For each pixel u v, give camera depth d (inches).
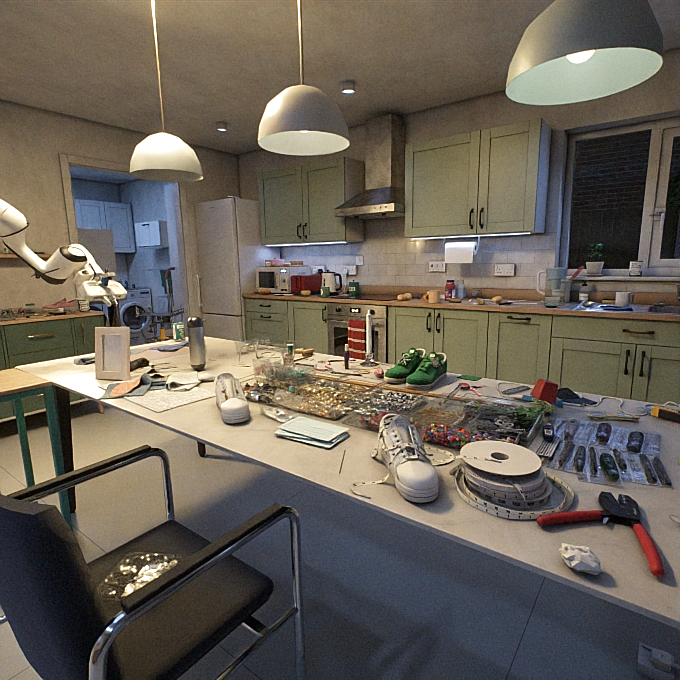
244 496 89.44
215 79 114.84
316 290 165.20
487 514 30.85
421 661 52.07
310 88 51.76
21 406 72.33
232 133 163.07
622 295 107.19
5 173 128.91
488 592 62.65
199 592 39.35
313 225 160.10
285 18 86.60
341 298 145.13
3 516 26.55
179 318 205.86
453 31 92.60
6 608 30.15
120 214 251.63
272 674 50.74
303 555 71.19
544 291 126.82
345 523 79.68
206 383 65.62
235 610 37.52
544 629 56.27
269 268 170.59
